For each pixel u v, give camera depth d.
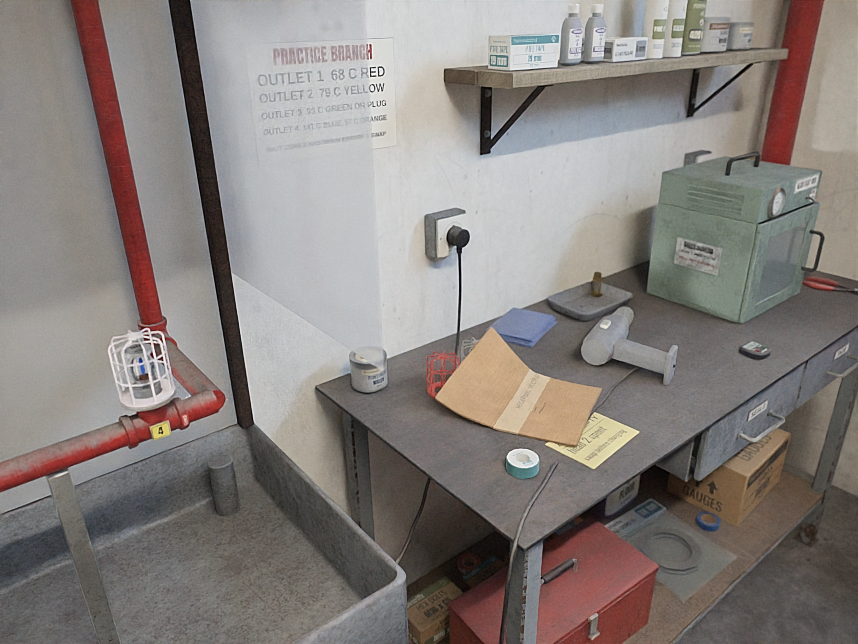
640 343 1.522
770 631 1.814
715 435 1.321
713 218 1.585
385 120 1.287
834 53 1.999
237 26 1.059
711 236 1.601
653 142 1.871
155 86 1.010
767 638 1.794
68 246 1.005
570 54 1.315
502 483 1.076
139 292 1.023
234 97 1.091
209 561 1.128
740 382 1.355
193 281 1.147
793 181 1.556
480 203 1.521
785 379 1.472
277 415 1.349
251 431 1.263
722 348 1.493
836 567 2.017
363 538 0.983
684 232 1.655
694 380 1.366
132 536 1.186
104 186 1.010
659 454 1.140
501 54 1.243
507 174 1.546
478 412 1.244
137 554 1.146
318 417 1.419
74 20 0.919
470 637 1.401
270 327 1.273
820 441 2.360
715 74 1.960
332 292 1.339
